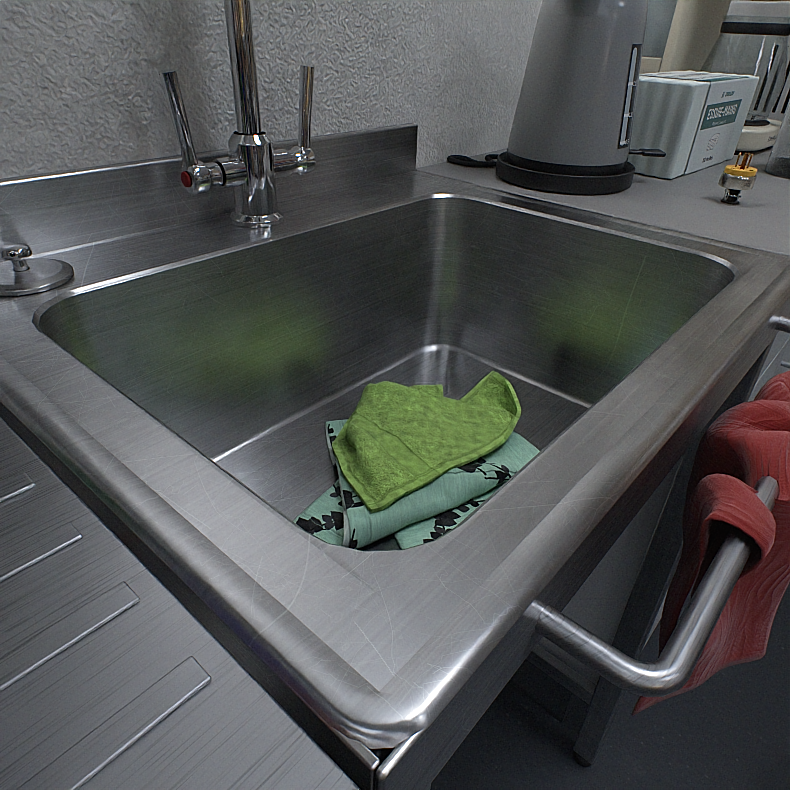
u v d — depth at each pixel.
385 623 0.212
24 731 0.178
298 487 0.567
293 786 0.168
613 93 0.699
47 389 0.330
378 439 0.574
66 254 0.504
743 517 0.287
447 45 0.795
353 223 0.637
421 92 0.791
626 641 0.844
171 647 0.203
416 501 0.523
